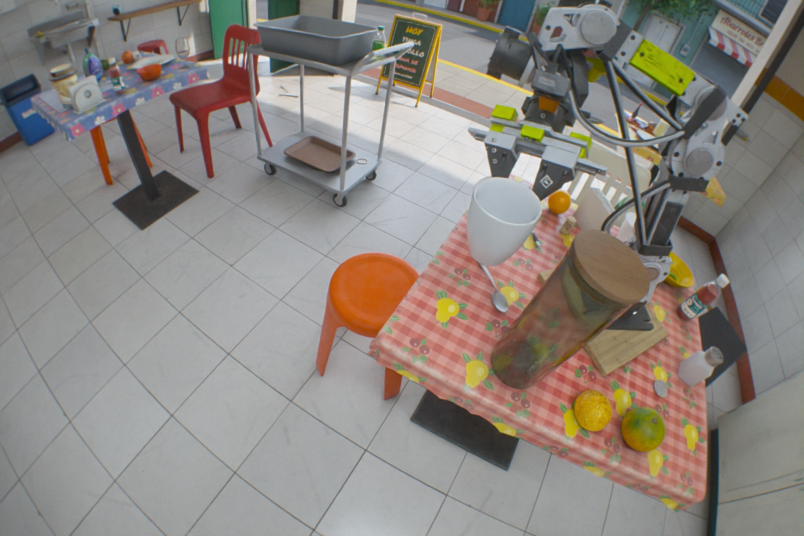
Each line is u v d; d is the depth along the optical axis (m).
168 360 1.112
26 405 0.813
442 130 2.709
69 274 1.230
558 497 1.016
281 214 1.735
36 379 0.889
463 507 0.970
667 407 0.516
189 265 1.417
